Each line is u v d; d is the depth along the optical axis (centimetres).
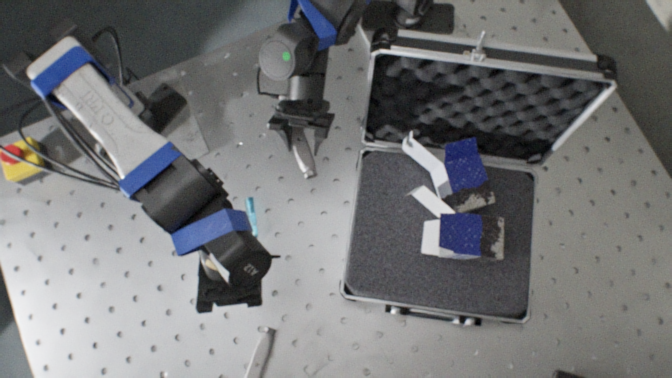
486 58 65.5
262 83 103.4
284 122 75.7
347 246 88.2
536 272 93.8
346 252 88.0
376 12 104.5
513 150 88.9
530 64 65.2
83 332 91.8
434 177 87.6
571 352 90.3
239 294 62.6
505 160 91.0
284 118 72.6
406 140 86.5
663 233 95.3
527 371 89.6
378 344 91.0
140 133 52.4
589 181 97.9
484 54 64.3
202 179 52.2
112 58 202.4
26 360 174.8
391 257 86.7
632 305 92.2
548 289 93.0
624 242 95.0
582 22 133.5
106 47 203.6
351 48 105.3
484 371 89.7
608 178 98.0
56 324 92.2
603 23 126.2
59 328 92.0
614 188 97.5
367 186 89.6
